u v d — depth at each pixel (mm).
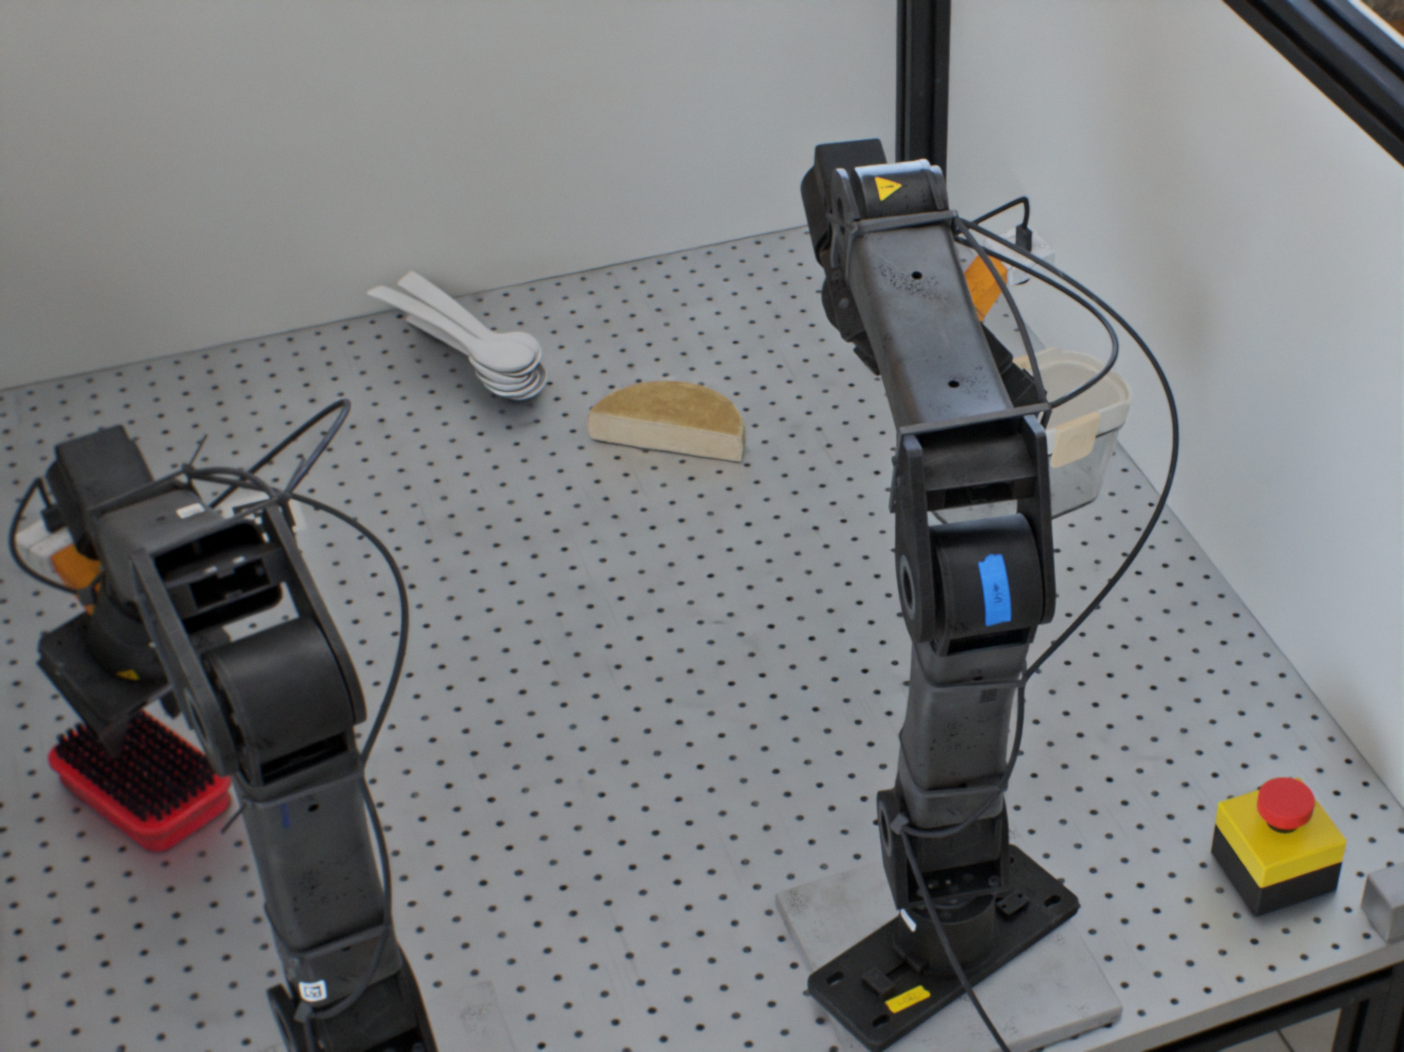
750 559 1849
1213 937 1562
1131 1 1746
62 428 1950
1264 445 1723
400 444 1949
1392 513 1567
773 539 1869
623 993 1509
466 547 1848
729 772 1666
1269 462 1722
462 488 1906
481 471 1924
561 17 1983
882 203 1331
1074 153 1918
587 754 1675
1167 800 1659
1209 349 1770
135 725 1641
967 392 1235
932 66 2136
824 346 2079
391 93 1962
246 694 1125
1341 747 1706
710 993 1511
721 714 1711
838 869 1598
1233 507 1800
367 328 2077
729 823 1627
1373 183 1482
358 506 1884
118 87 1859
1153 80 1744
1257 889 1559
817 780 1663
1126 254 1870
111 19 1821
